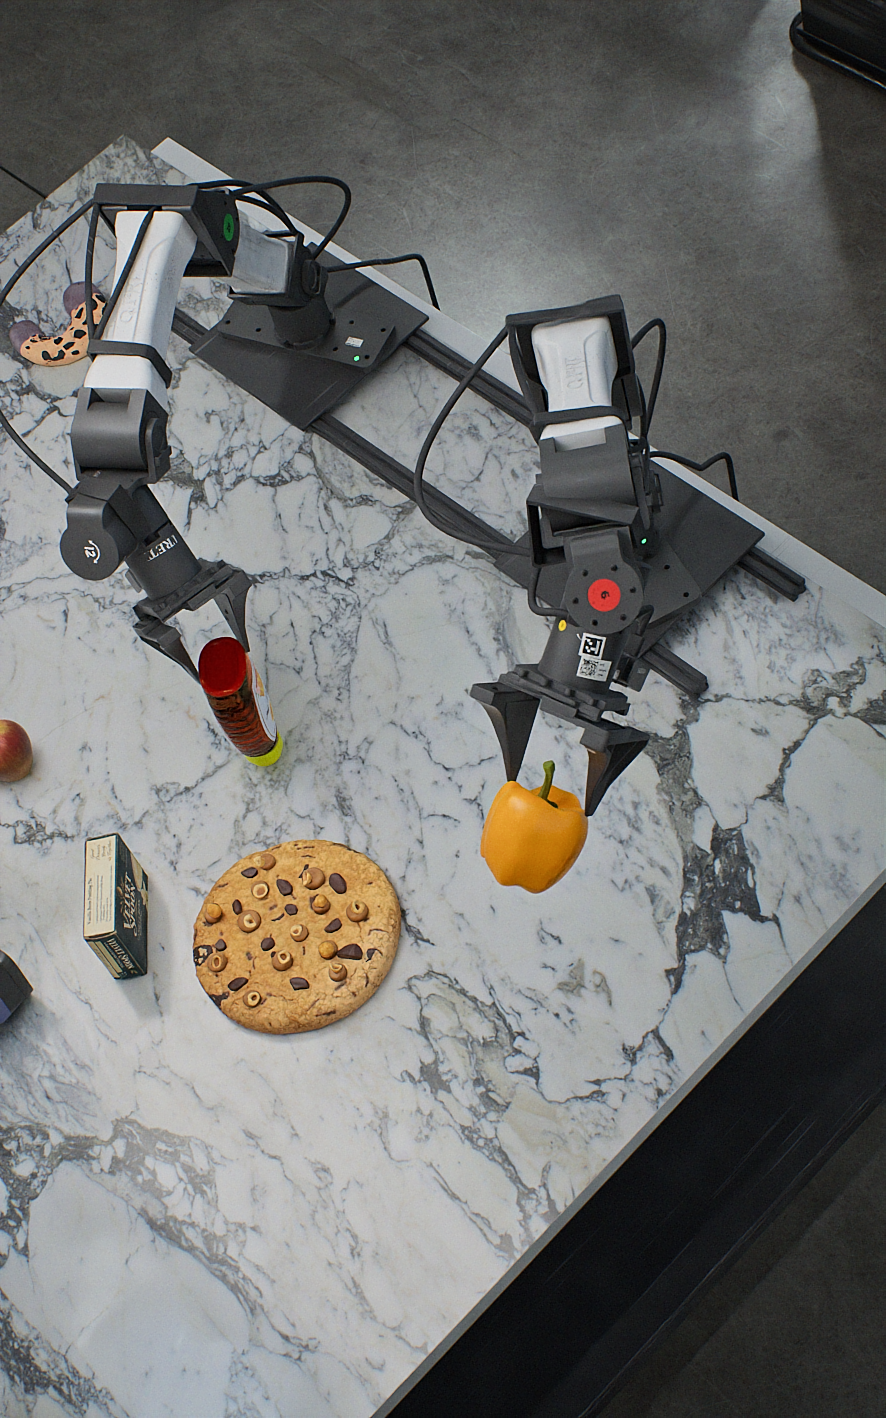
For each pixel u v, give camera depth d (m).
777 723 2.243
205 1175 2.107
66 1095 2.179
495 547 1.819
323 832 2.279
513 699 1.808
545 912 2.183
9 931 2.289
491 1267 2.008
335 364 2.566
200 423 2.599
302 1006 2.152
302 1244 2.053
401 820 2.268
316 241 2.720
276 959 2.172
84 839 2.330
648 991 2.118
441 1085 2.109
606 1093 2.073
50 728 2.412
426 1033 2.140
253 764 2.338
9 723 2.355
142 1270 2.070
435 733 2.315
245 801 2.316
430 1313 1.997
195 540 2.509
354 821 2.278
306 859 2.235
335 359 2.561
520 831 1.811
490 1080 2.102
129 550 2.096
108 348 2.114
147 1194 2.109
